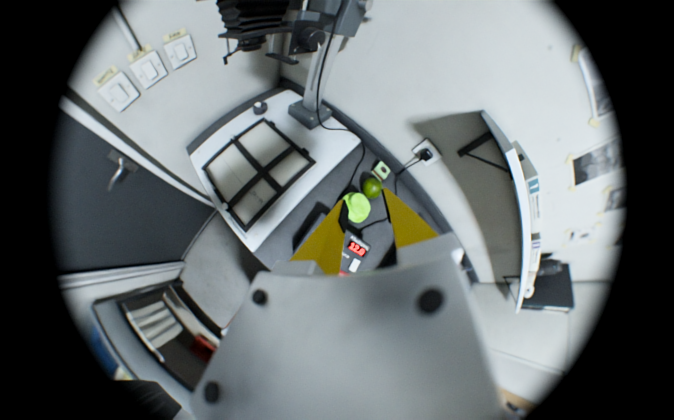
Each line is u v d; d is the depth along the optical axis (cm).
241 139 38.5
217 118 42.0
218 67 22.7
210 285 74.5
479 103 16.8
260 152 39.4
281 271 5.8
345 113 52.5
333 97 49.1
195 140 35.5
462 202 41.7
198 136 36.4
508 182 20.3
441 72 18.9
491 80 9.8
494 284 41.1
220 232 95.3
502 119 13.5
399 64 24.8
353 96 43.8
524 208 8.1
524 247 9.0
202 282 71.7
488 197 30.1
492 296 36.1
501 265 33.5
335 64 35.7
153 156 18.8
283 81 53.0
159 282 32.3
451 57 13.5
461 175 35.9
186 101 21.4
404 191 56.9
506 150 8.5
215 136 37.0
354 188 49.9
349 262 35.2
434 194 51.1
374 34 19.9
